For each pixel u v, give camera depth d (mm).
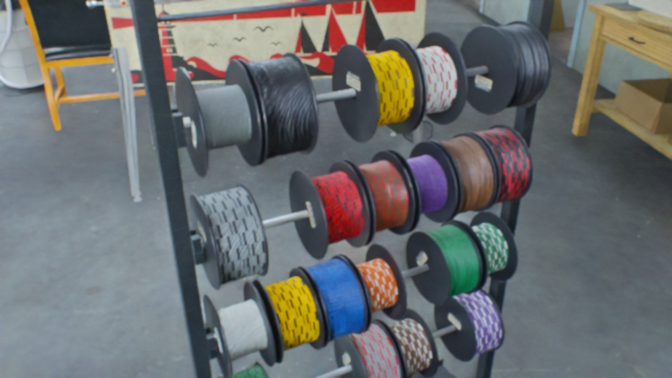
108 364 1795
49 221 2543
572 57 4471
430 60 853
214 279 829
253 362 1798
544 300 2051
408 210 923
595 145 3216
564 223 2501
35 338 1898
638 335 1893
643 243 2362
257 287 965
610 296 2068
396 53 848
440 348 1846
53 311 2015
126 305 2041
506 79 905
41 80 4112
